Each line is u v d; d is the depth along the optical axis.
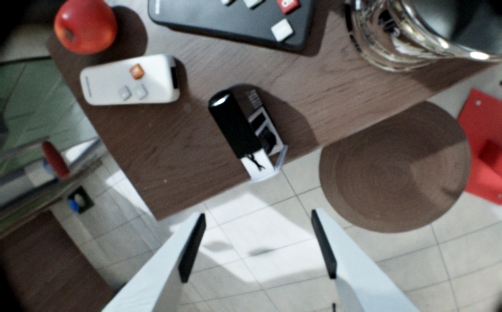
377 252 1.418
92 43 0.244
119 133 0.331
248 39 0.227
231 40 0.247
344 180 0.562
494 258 1.228
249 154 0.202
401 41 0.129
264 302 1.833
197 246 0.089
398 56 0.171
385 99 0.229
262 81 0.254
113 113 0.321
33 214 1.820
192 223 0.094
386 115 0.234
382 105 0.232
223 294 1.926
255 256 1.682
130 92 0.278
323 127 0.255
